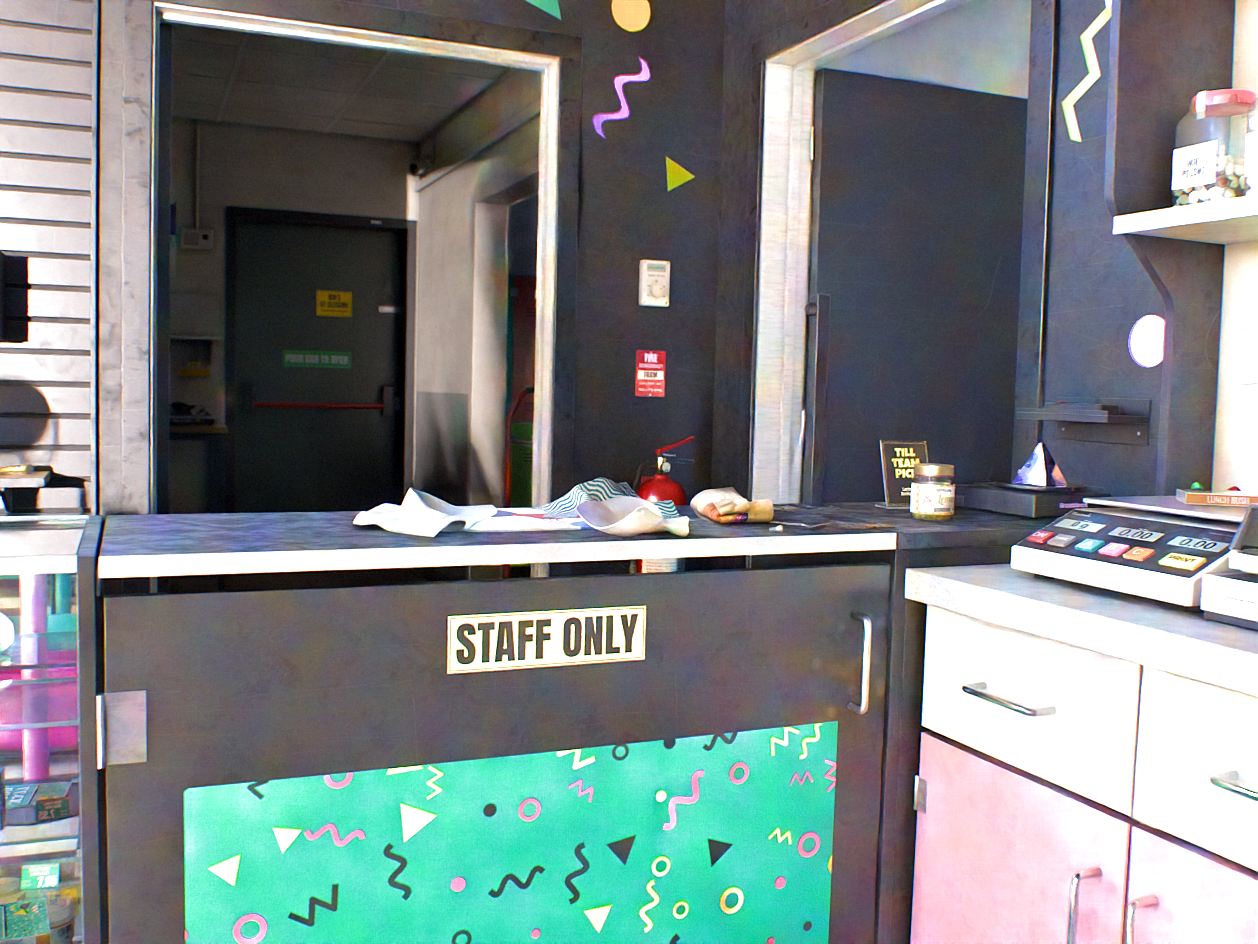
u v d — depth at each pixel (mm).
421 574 6906
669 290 3384
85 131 2727
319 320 7021
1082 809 1377
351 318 7096
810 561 1845
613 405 3340
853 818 1648
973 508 1995
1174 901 1252
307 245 6961
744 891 1583
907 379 3359
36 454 2734
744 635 1555
